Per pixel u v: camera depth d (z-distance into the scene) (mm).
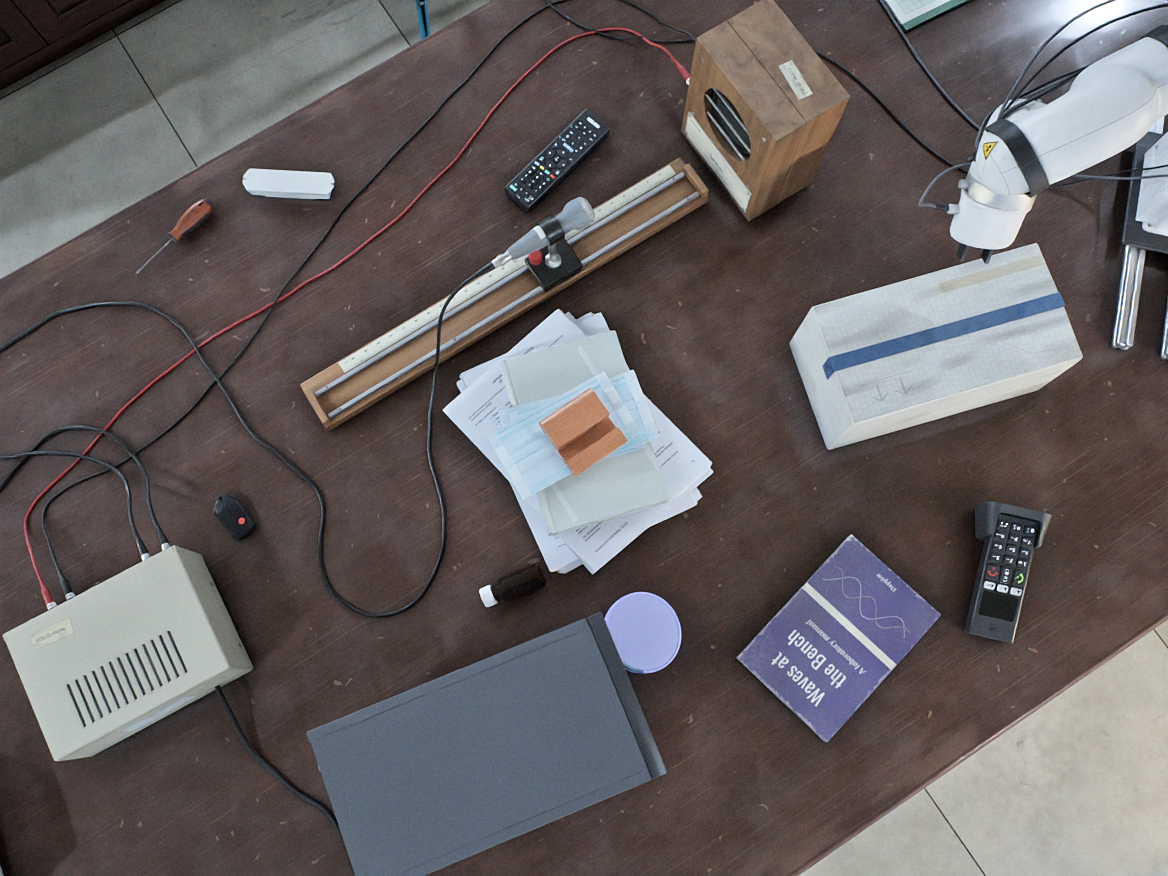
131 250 1470
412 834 943
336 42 2554
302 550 1364
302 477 1383
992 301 1271
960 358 1256
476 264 1451
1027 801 2104
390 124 1506
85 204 2471
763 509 1360
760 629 1325
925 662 1310
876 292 1280
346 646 1334
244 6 2585
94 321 1447
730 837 1268
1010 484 1359
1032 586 1328
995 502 1290
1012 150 1046
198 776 1301
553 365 1361
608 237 1431
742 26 1273
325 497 1380
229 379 1422
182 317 1445
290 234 1470
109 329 1444
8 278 1466
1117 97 994
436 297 1442
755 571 1342
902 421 1320
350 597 1348
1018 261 1282
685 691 1309
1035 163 1046
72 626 1249
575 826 1275
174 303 1450
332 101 1517
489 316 1409
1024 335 1261
